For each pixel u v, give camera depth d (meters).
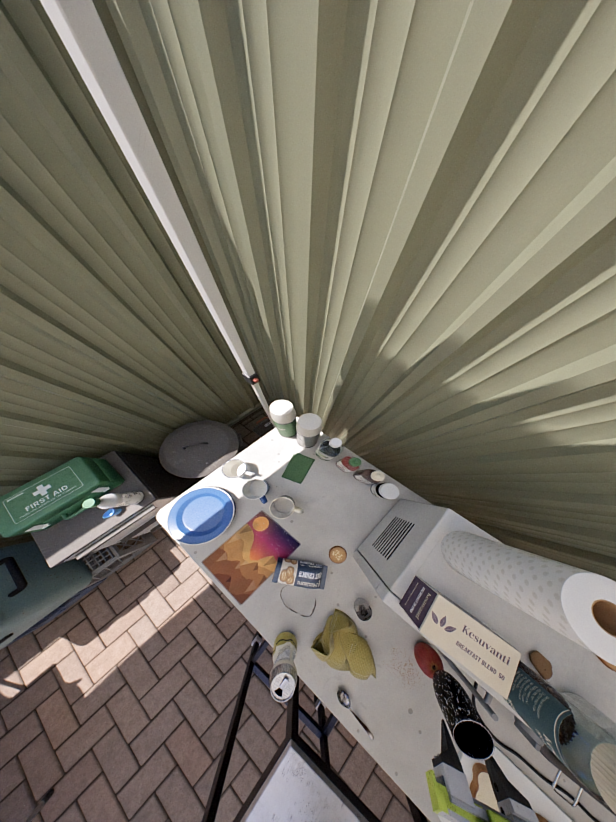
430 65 0.172
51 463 0.780
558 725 0.246
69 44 0.162
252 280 0.517
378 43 0.178
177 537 0.595
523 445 0.430
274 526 0.644
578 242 0.185
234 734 0.602
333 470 0.746
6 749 0.818
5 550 0.769
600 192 0.161
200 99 0.292
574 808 0.408
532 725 0.266
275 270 0.463
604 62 0.136
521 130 0.169
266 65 0.228
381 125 0.212
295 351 0.718
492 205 0.209
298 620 0.536
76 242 0.427
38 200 0.364
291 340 0.669
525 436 0.406
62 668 0.932
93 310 0.529
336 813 0.392
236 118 0.279
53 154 0.341
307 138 0.241
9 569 0.705
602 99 0.144
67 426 0.723
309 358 0.677
